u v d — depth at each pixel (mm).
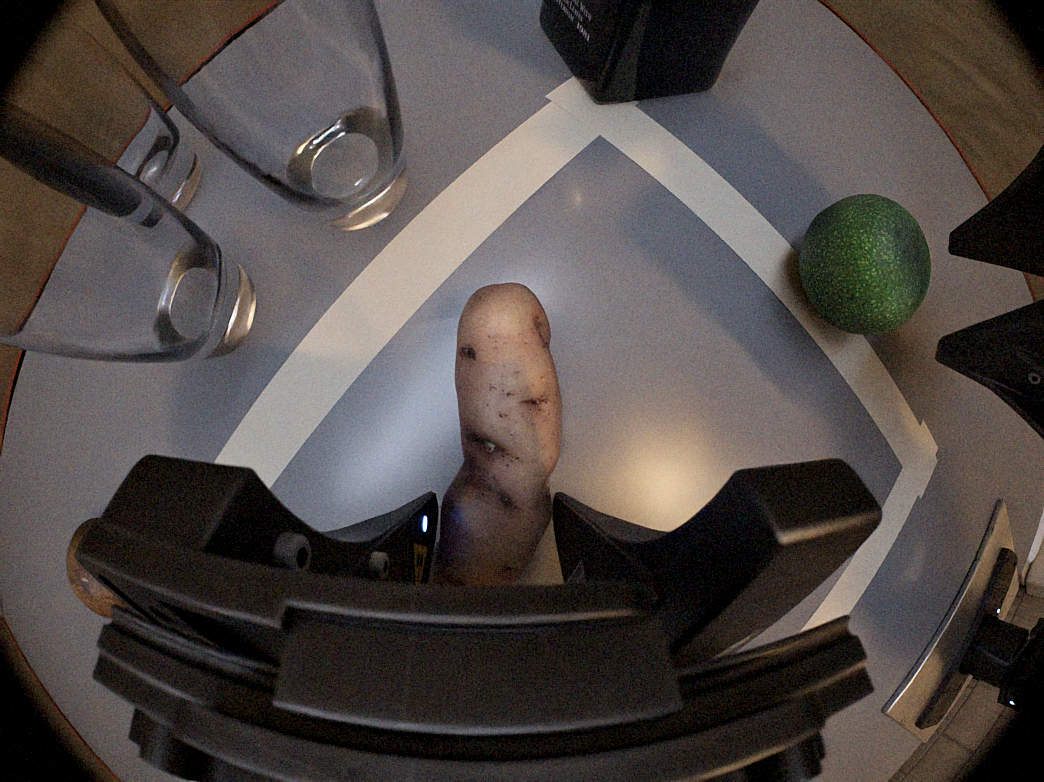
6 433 136
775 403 173
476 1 185
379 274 167
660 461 167
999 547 170
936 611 170
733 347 174
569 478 165
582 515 105
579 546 105
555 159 176
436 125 175
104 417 151
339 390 162
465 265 169
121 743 116
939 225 196
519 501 130
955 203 202
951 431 181
